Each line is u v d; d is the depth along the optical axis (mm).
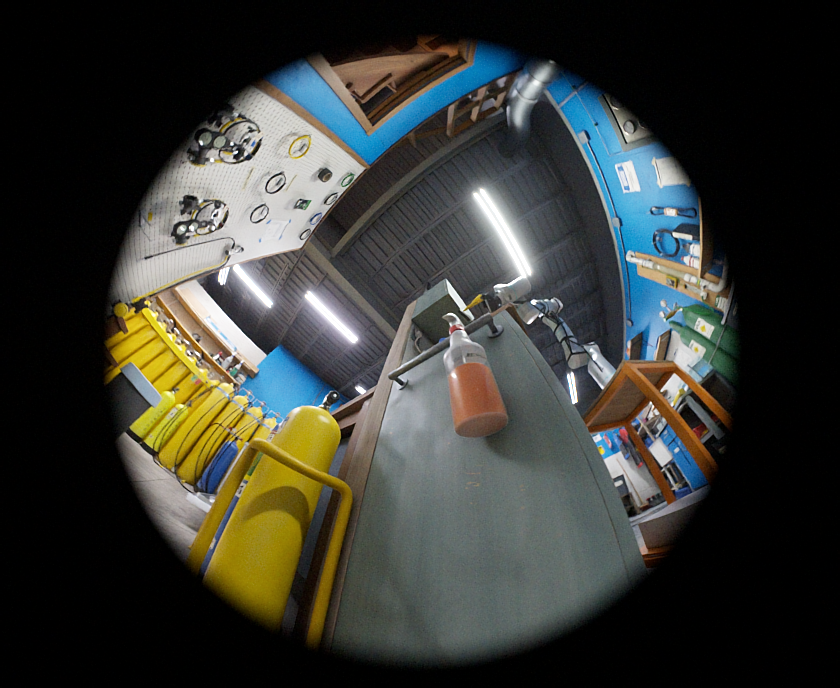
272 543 179
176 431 949
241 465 223
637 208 788
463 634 69
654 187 501
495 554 138
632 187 691
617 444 2391
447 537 188
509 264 2442
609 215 1184
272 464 293
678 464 750
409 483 305
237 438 1291
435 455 320
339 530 263
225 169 360
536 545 121
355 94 506
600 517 99
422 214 2160
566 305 2697
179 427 996
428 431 380
